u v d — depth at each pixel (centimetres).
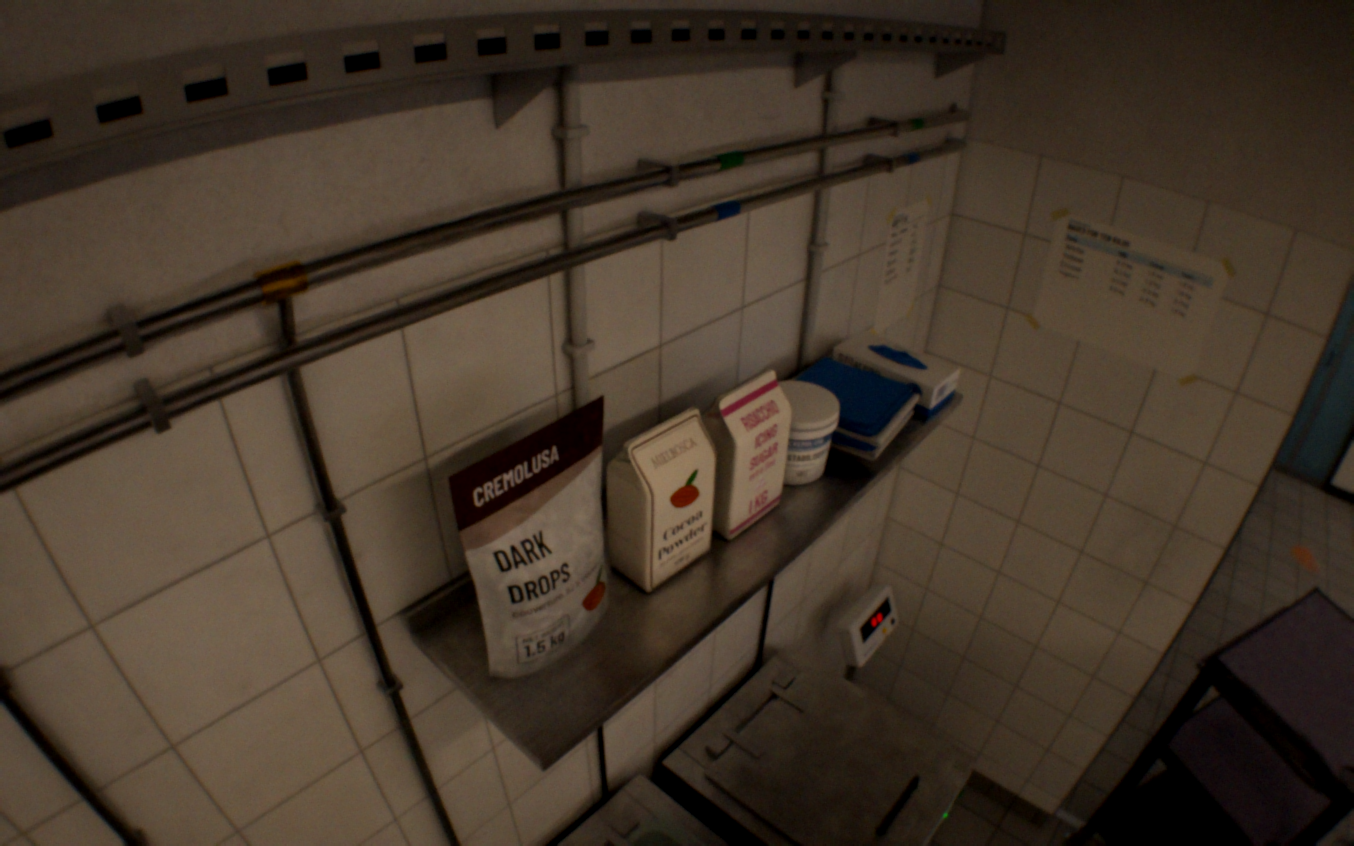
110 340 46.8
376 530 80.4
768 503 104.7
